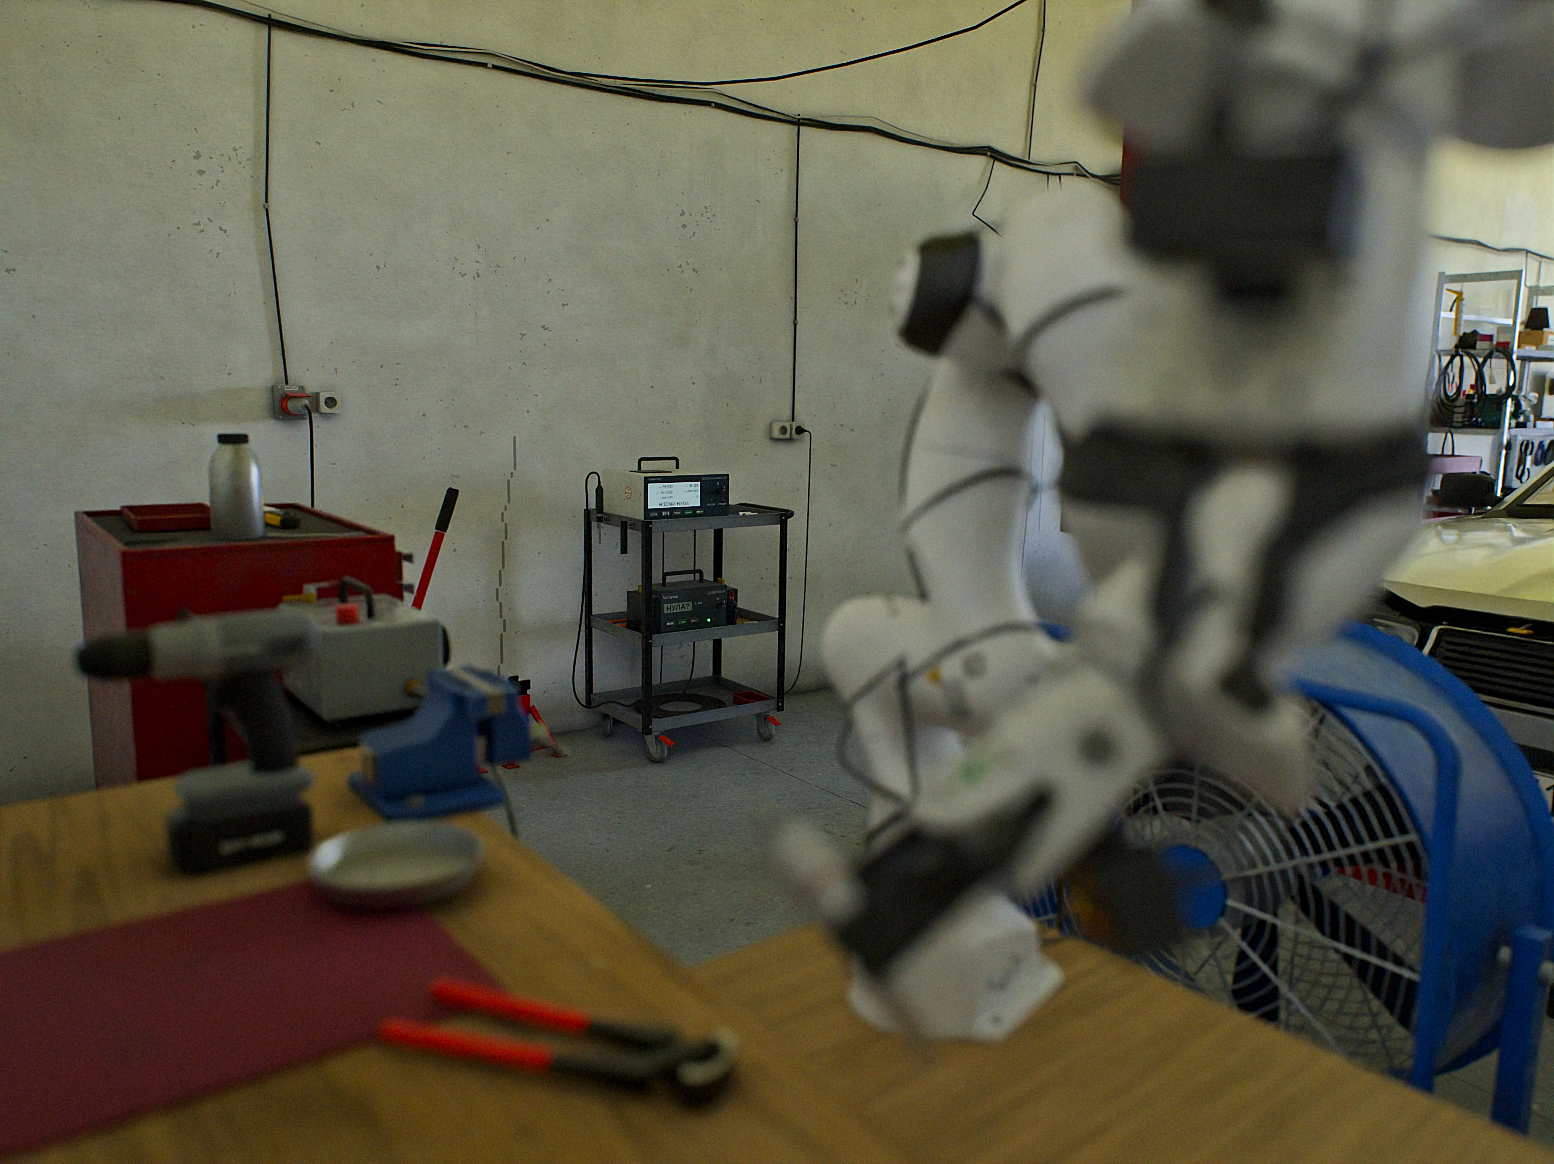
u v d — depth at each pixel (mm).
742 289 4721
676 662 4782
